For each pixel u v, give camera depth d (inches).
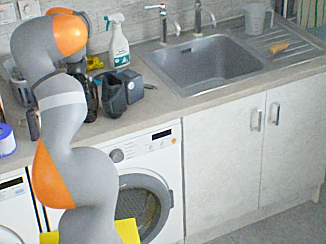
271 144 106.55
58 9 82.10
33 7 97.34
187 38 110.78
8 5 95.32
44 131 65.48
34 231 92.05
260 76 98.67
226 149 101.93
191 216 106.97
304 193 122.66
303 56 103.89
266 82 97.04
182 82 113.33
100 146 88.95
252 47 107.37
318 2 120.05
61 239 70.37
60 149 64.63
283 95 101.31
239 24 114.68
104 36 106.65
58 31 66.22
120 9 105.26
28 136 87.45
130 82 91.01
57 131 64.93
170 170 98.48
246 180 108.65
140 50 107.68
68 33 66.53
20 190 86.22
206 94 94.82
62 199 64.22
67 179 63.70
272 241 115.67
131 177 93.37
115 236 72.00
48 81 65.87
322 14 122.18
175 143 95.43
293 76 98.84
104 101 88.26
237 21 115.70
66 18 67.07
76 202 64.85
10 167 82.86
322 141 112.75
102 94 88.09
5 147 83.15
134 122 89.26
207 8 105.15
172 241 108.23
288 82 99.05
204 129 97.08
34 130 85.44
